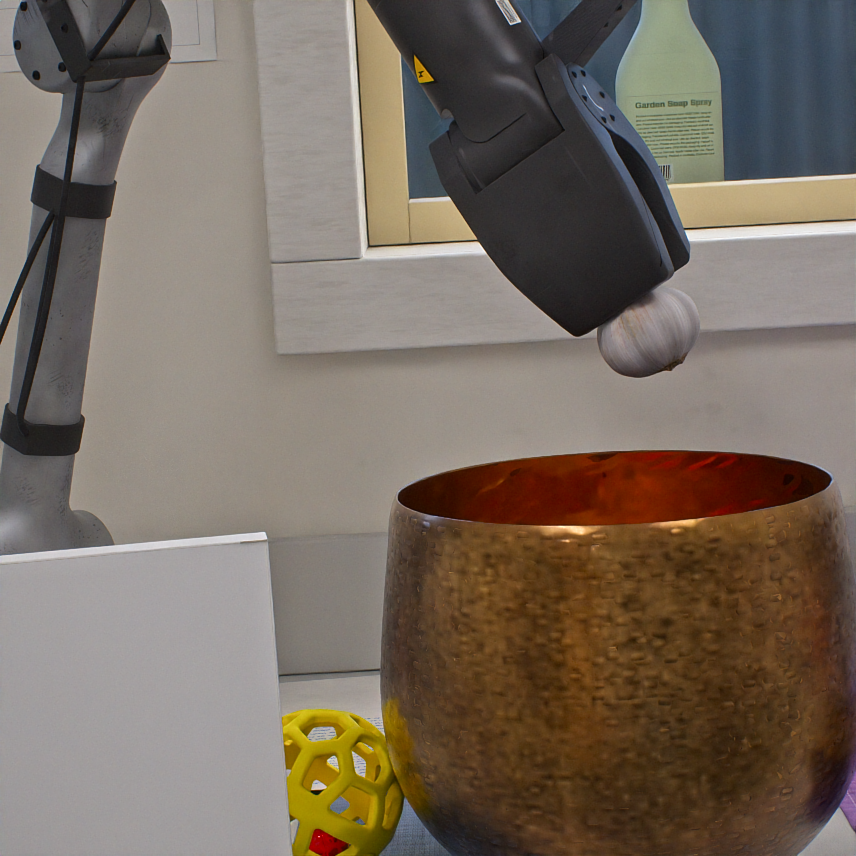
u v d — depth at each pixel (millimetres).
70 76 1249
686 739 1003
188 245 1561
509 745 1019
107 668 1032
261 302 1567
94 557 1024
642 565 999
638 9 5606
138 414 1579
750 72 5631
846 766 1065
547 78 1089
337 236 1542
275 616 1579
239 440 1581
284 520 1589
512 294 1548
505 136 1098
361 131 1683
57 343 1330
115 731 1036
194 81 1545
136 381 1575
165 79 1545
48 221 1297
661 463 1217
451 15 1099
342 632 1581
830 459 1583
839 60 5614
